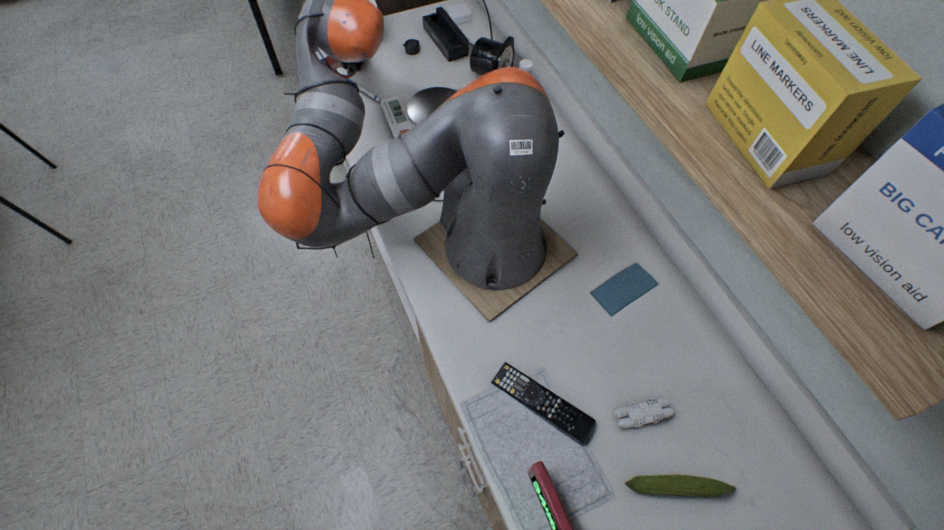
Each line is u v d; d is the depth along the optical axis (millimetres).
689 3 711
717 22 697
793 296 626
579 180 1324
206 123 2633
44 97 2708
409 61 1546
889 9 630
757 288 1006
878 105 575
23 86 2748
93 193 2394
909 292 575
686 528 921
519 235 1031
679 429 1010
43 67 2826
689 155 708
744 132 694
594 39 827
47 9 3087
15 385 1932
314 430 1870
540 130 812
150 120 2637
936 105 620
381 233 1230
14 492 1746
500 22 1595
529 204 899
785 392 1007
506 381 1023
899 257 569
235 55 2903
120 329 2054
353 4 989
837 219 617
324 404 1919
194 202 2378
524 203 887
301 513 1732
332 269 2212
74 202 2366
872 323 581
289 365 1992
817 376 943
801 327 938
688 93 767
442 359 1074
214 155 2525
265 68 2852
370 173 893
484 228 1007
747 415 1026
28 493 1746
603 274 1184
